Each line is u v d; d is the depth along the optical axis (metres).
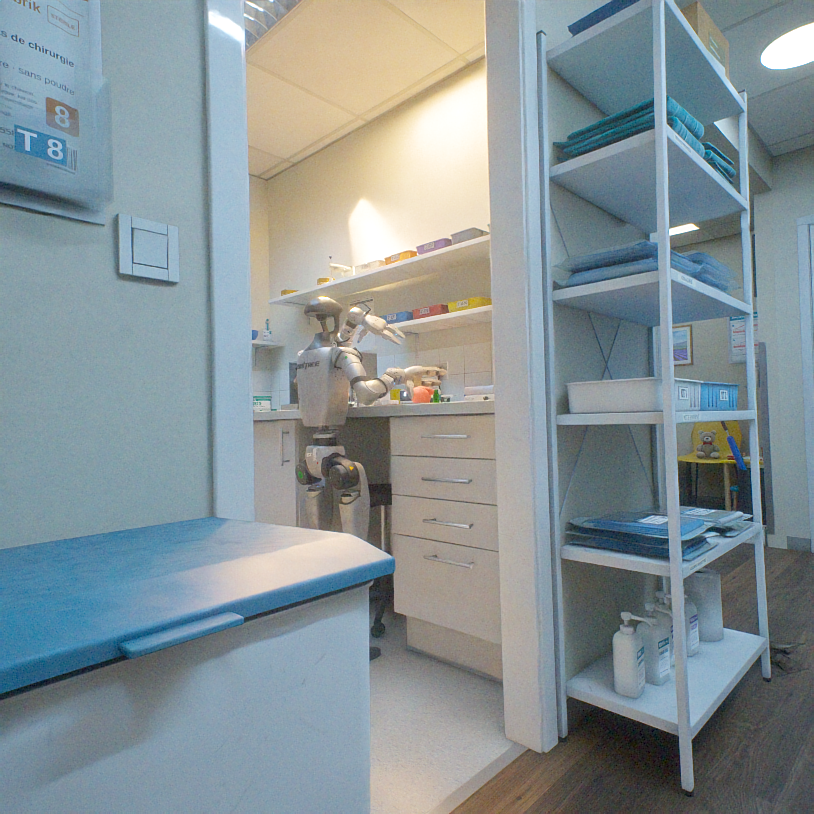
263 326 3.683
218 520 0.768
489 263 2.506
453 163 2.652
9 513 0.667
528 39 1.524
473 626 1.835
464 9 2.242
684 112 1.451
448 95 2.676
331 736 0.514
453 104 2.655
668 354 1.319
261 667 0.465
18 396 0.677
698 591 1.687
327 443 2.076
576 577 1.635
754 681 1.831
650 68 1.624
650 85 1.706
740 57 2.606
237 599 0.438
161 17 0.821
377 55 2.502
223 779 0.439
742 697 1.730
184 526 0.729
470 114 2.585
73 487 0.714
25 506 0.678
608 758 1.434
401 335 2.292
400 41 2.416
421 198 2.791
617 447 1.869
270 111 2.927
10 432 0.670
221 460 0.842
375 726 1.598
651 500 2.056
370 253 3.047
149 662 0.402
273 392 3.676
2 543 0.661
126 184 0.775
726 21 2.367
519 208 1.506
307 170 3.442
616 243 1.921
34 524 0.684
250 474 0.876
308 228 3.434
